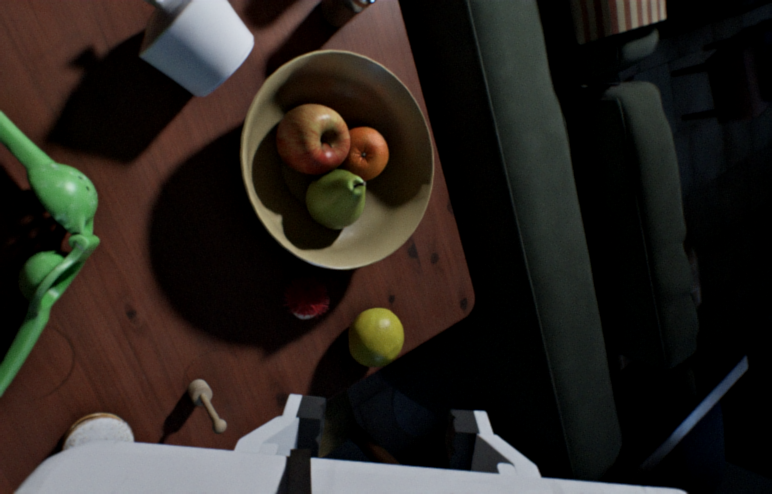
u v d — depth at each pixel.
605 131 0.760
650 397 1.653
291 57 0.556
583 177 0.823
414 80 0.646
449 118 0.733
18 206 0.435
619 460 1.367
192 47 0.423
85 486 0.129
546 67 0.710
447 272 0.701
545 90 0.712
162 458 0.141
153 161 0.490
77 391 0.471
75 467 0.135
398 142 0.599
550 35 0.777
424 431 1.646
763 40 2.016
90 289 0.470
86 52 0.453
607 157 0.773
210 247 0.525
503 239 0.743
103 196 0.469
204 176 0.516
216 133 0.519
